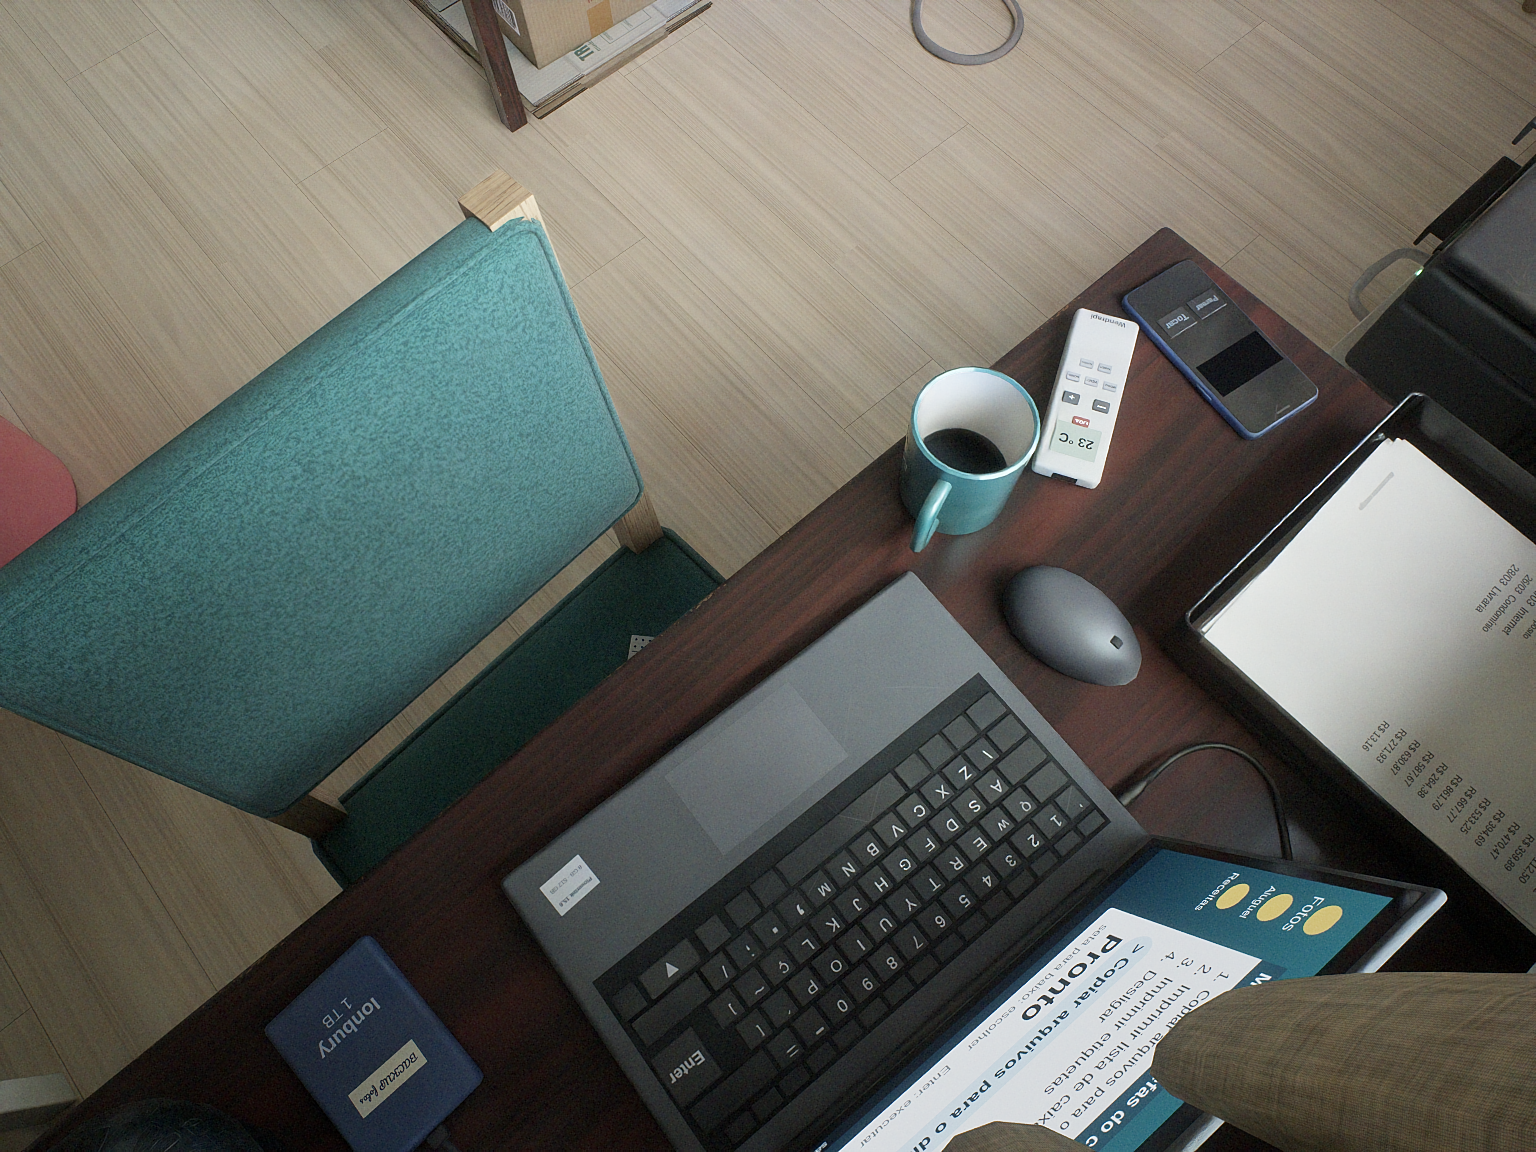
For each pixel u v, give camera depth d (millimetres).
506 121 1818
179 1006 1329
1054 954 579
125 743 669
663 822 647
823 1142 562
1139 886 584
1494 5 1911
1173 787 669
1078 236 1738
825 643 687
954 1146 329
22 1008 1331
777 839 642
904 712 670
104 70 1907
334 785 1428
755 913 625
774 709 671
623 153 1817
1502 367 804
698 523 1561
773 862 637
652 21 1873
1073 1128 434
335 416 615
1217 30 1899
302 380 597
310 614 705
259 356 1679
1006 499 704
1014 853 636
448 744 953
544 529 846
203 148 1836
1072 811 644
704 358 1664
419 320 624
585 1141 601
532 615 1512
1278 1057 267
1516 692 660
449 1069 603
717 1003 608
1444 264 787
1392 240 1726
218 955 1351
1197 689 691
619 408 1634
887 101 1850
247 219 1778
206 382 1663
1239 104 1835
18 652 564
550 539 862
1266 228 1738
